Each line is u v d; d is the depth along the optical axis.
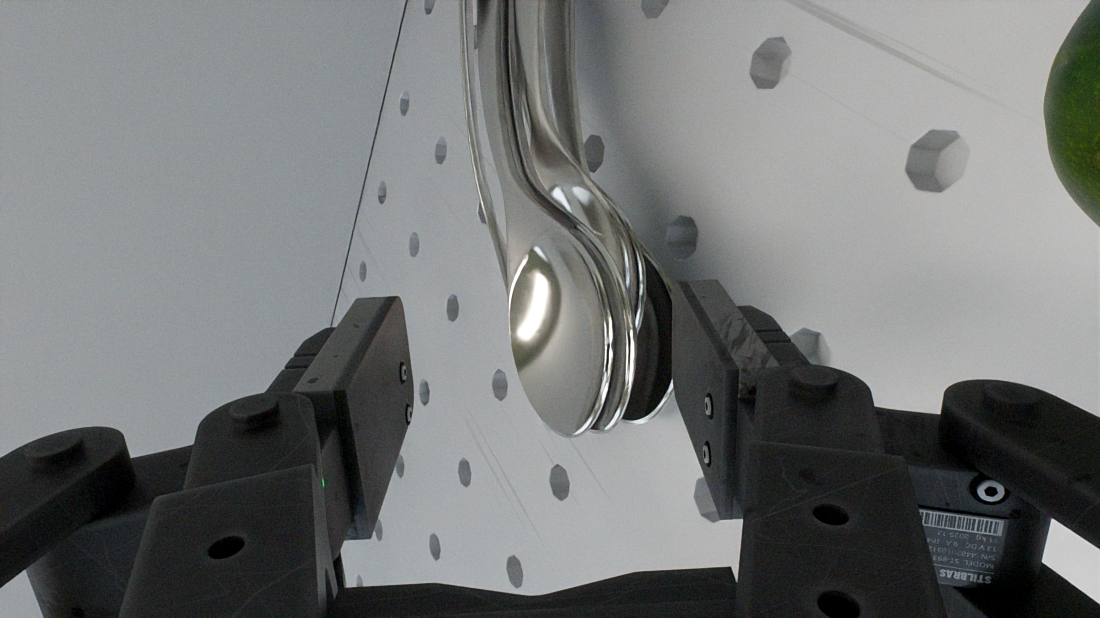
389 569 0.379
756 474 0.057
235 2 0.317
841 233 0.160
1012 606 0.075
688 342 0.111
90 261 0.357
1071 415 0.072
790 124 0.171
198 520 0.054
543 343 0.197
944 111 0.142
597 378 0.176
